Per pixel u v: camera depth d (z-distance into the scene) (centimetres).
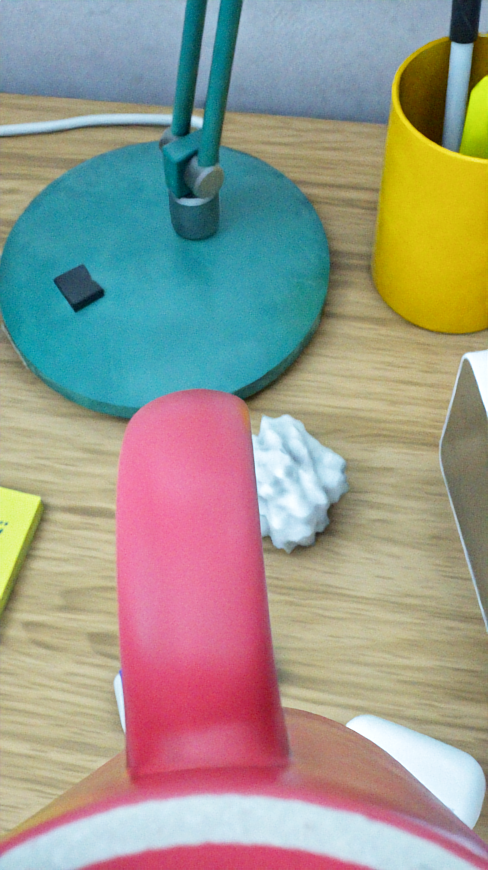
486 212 37.4
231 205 45.2
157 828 6.9
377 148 50.5
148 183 46.2
